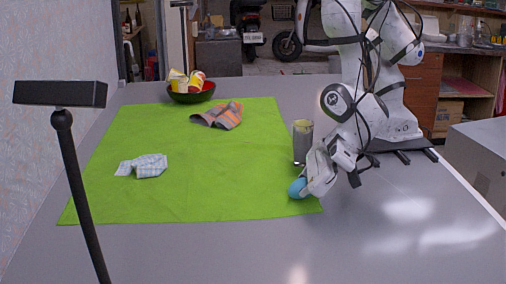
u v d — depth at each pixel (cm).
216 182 118.9
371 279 80.0
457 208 101.7
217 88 204.5
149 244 92.6
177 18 265.5
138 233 96.5
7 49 87.9
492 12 294.4
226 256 88.8
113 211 105.0
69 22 134.6
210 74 351.2
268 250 90.5
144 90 205.4
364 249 89.3
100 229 97.6
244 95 193.2
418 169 123.0
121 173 124.2
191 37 321.1
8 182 87.7
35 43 105.6
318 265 85.2
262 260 87.4
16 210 90.6
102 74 181.1
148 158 131.2
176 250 90.7
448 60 328.0
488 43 276.7
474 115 319.8
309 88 202.3
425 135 293.5
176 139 147.6
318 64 547.9
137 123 163.1
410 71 269.7
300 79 217.4
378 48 130.0
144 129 157.0
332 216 102.0
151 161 128.9
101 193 113.4
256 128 155.6
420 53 119.8
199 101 180.4
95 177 122.1
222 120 154.7
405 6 304.4
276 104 180.4
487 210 99.9
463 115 327.9
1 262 78.9
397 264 83.6
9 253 83.7
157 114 172.0
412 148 132.0
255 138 147.1
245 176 121.9
